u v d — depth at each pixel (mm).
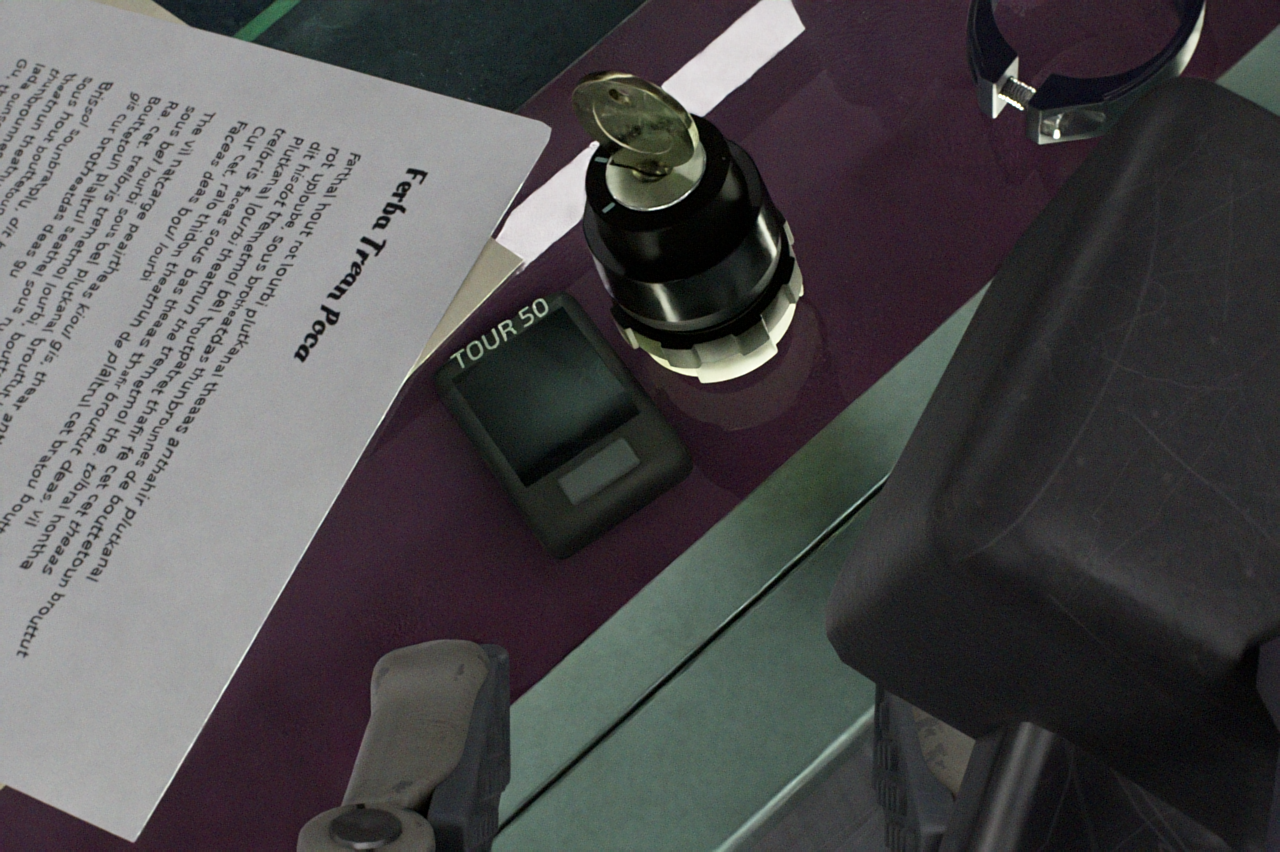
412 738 241
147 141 493
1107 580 98
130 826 418
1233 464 99
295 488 443
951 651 108
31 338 476
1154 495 98
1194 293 101
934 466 103
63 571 447
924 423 116
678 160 396
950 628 105
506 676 260
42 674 437
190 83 498
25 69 512
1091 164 108
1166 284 101
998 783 112
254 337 462
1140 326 100
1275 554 99
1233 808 108
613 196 401
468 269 457
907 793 238
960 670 109
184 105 496
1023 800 112
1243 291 101
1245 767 103
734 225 404
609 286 414
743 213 406
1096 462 98
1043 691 106
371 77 487
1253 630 98
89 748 427
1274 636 98
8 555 452
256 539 440
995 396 100
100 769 424
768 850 409
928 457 107
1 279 485
